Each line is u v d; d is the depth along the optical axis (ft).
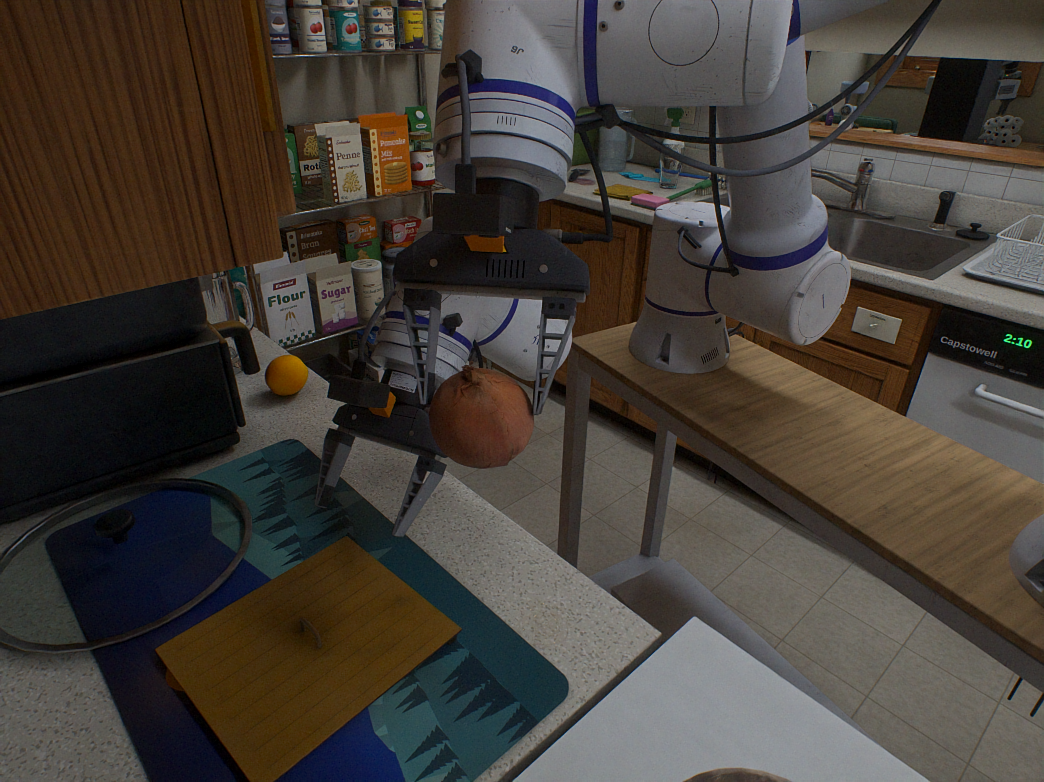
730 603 6.252
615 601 2.372
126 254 0.711
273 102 0.836
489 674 2.088
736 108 2.837
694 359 4.104
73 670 2.093
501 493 7.635
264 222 0.799
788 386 4.015
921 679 5.561
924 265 6.630
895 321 5.581
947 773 4.870
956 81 11.141
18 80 0.599
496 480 7.846
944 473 3.267
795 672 4.650
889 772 1.847
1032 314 4.830
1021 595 2.579
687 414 3.716
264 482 2.920
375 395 2.074
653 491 5.768
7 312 0.659
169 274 0.748
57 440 2.634
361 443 3.216
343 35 6.112
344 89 7.448
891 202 7.121
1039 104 13.663
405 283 1.560
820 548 6.919
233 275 7.039
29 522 2.689
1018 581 2.643
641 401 4.031
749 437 3.521
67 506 2.712
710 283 3.720
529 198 1.493
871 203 7.273
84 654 2.145
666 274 3.975
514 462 8.166
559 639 2.224
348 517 2.726
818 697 4.481
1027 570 2.600
